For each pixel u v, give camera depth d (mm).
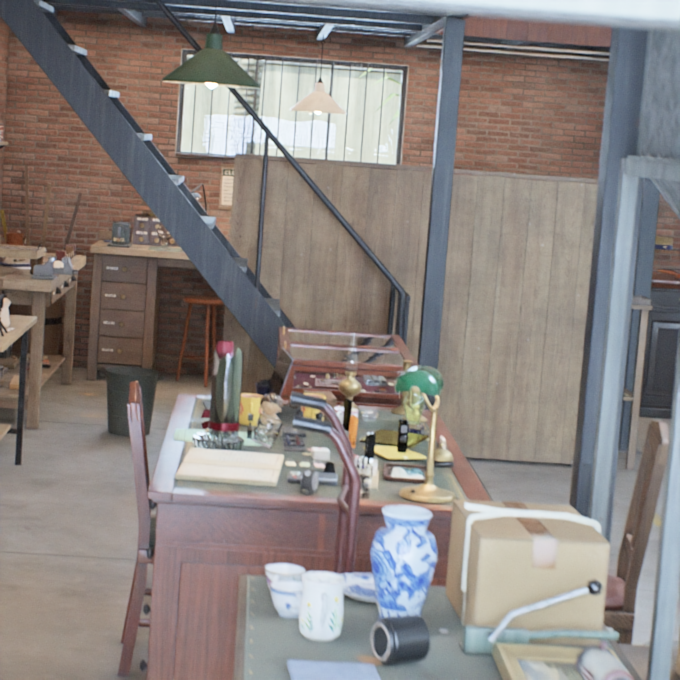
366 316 9864
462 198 9806
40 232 12393
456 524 3850
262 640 3490
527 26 10328
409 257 9833
